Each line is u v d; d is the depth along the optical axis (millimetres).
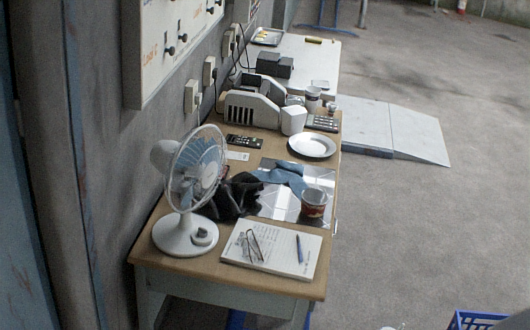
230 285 1512
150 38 1334
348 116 3947
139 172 1604
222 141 1460
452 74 5166
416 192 3241
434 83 4883
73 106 1071
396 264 2652
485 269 2635
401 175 3401
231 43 2490
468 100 4614
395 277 2567
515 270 2629
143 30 1272
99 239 1360
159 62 1447
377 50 5544
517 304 2401
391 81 4805
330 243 1633
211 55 2295
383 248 2758
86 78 1118
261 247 1574
